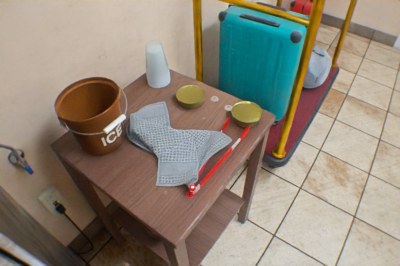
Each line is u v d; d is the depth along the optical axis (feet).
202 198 2.228
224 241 4.430
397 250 4.132
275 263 4.144
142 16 3.390
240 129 2.723
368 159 5.418
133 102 3.034
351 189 4.968
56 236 3.741
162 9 3.626
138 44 3.556
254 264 4.151
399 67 7.646
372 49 8.317
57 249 2.094
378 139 5.773
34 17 2.294
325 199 4.861
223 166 2.434
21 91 2.492
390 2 7.712
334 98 6.717
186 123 2.797
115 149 2.594
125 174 2.401
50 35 2.501
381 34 8.419
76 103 2.546
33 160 2.930
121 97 3.098
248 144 2.593
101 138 2.368
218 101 3.005
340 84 7.095
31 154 2.877
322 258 4.144
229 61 4.530
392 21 7.994
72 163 2.492
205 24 4.630
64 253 2.370
